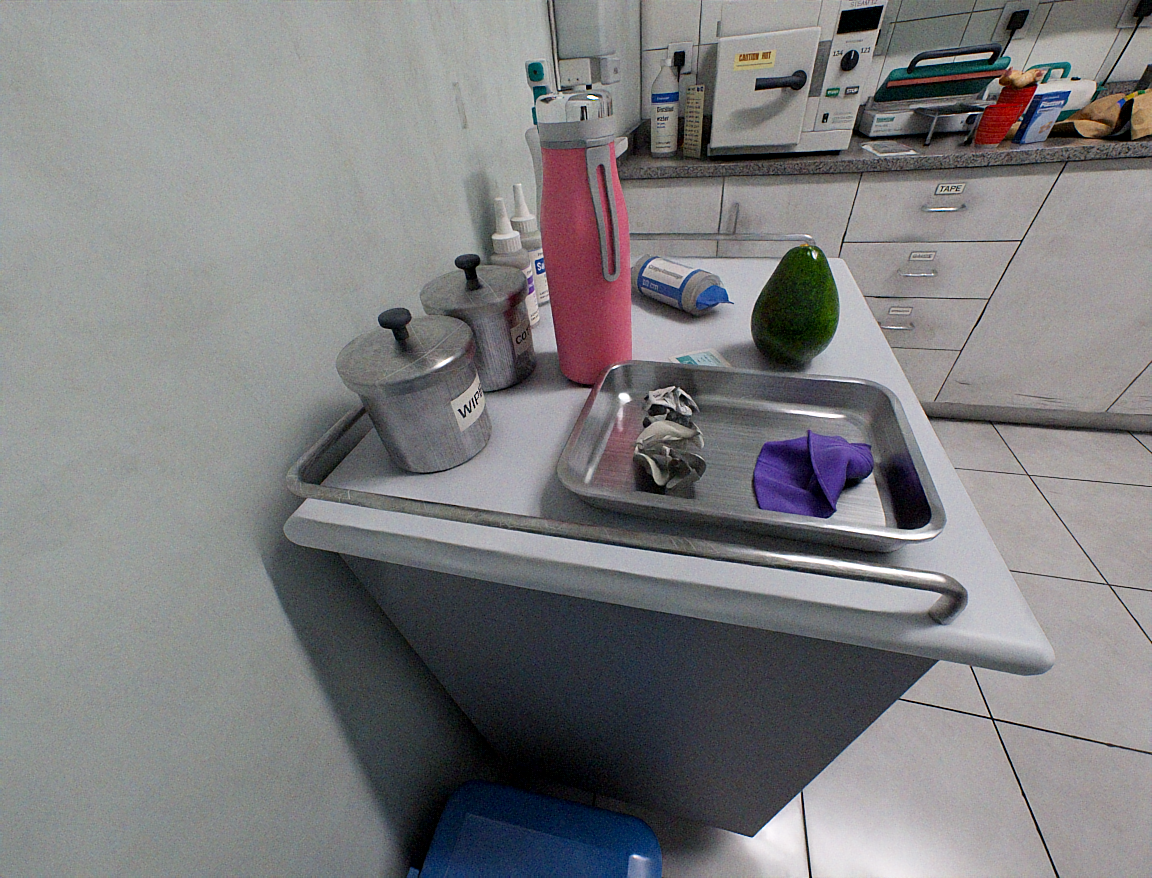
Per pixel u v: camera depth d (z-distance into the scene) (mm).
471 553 284
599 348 387
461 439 334
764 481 300
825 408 355
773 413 361
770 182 1278
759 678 346
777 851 819
